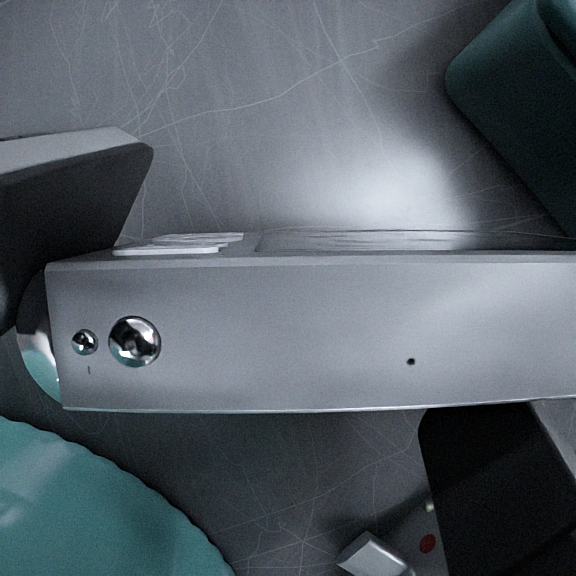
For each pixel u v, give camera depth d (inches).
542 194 3.69
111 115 3.85
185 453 4.51
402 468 4.52
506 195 3.95
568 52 2.18
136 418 4.44
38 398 4.42
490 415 2.53
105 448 4.52
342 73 3.76
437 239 2.72
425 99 3.79
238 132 3.88
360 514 4.65
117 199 2.46
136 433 4.47
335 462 4.51
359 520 4.66
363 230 3.99
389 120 3.84
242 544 4.75
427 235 3.15
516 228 4.01
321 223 4.03
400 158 3.90
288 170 3.94
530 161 3.42
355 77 3.76
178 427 4.45
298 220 4.03
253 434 4.46
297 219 4.03
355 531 4.70
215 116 3.85
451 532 2.26
